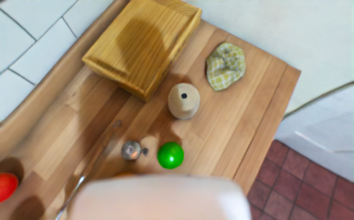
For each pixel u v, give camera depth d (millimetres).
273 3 439
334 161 1149
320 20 416
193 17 528
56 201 423
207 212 63
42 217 414
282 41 507
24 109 432
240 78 516
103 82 521
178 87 430
